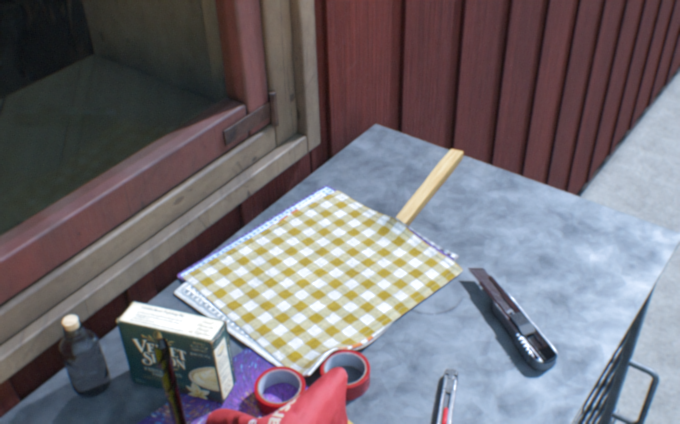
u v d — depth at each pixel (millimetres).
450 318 911
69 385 843
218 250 1008
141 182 874
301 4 965
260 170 1022
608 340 880
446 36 1370
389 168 1149
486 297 937
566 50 1946
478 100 1596
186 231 941
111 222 859
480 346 877
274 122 1028
